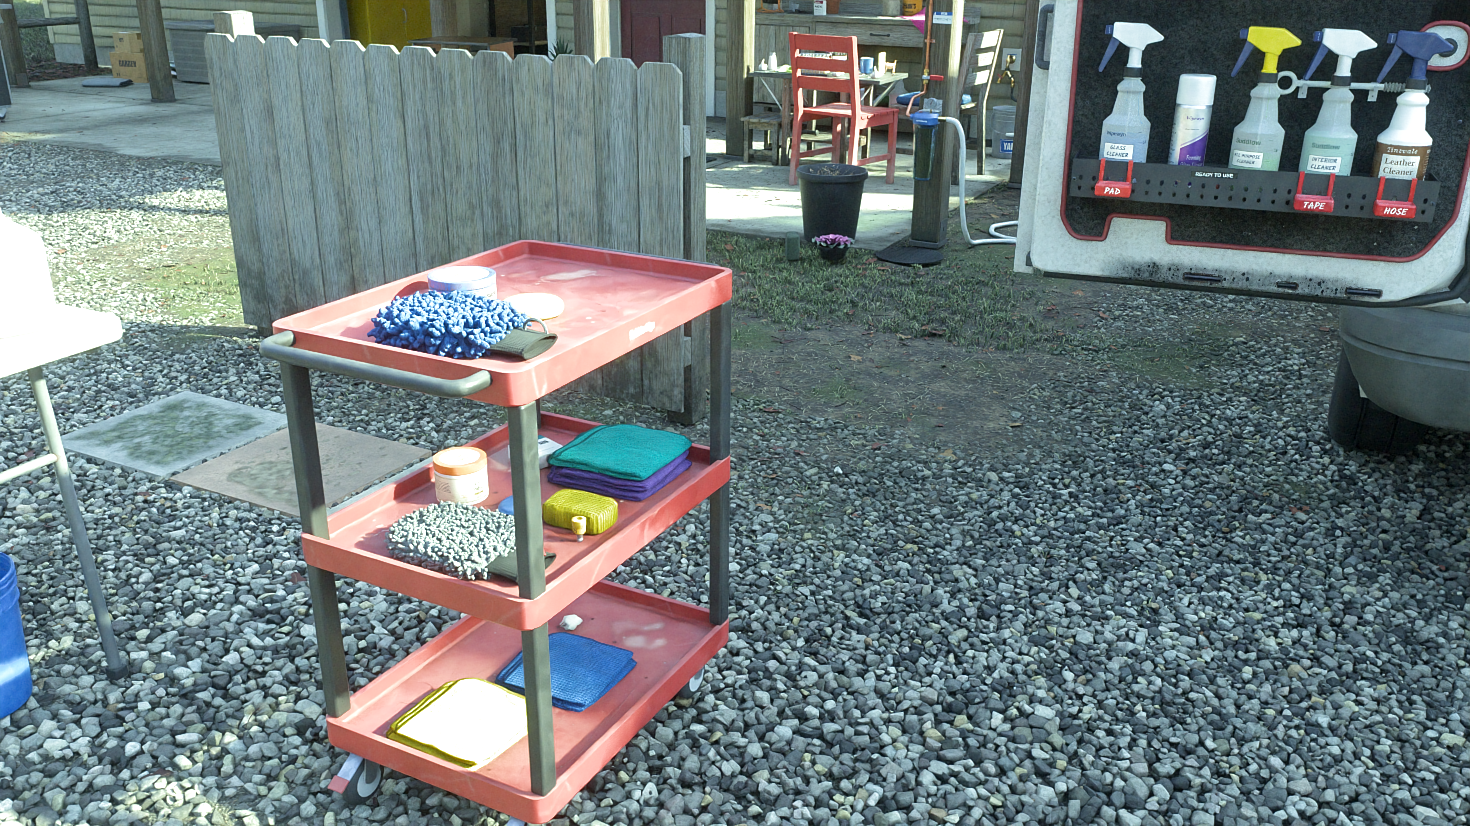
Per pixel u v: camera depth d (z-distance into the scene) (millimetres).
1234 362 4383
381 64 3801
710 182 7445
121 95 11056
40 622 2676
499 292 2099
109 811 2128
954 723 2368
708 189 7241
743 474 3439
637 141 3470
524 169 3678
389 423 3793
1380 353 2528
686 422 3773
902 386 4123
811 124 8233
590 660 2267
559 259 2301
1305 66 2313
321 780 2191
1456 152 2278
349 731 2051
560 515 2030
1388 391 2548
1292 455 3622
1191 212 2472
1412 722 2383
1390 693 2484
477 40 7906
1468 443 3700
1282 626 2742
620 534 1958
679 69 3390
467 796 1960
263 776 2199
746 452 3586
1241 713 2406
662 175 3460
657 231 3529
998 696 2453
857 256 5809
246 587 2834
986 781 2226
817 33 8875
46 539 3031
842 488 3375
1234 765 2259
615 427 2308
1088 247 2570
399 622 2716
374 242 4060
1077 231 2561
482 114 3684
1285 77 2331
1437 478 3474
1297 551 3054
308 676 2505
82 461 3478
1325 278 2435
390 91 3820
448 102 3730
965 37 8775
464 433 3705
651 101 3400
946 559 2990
